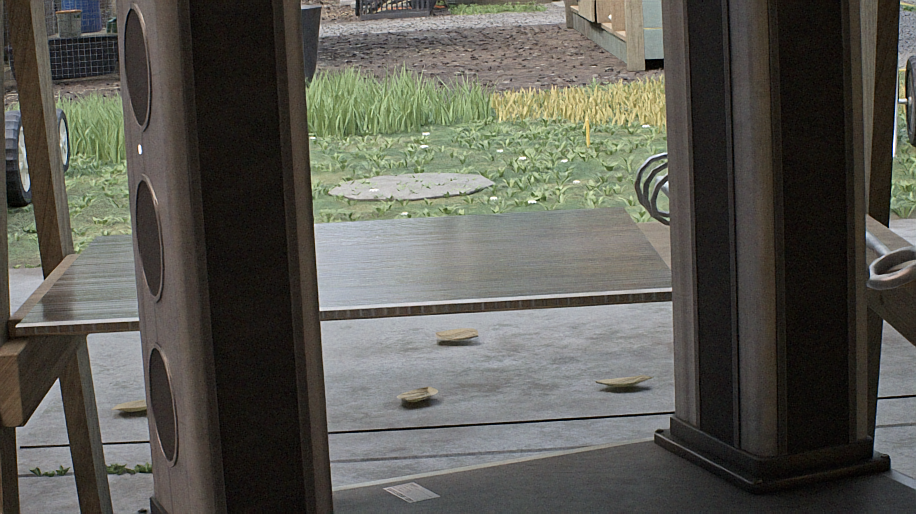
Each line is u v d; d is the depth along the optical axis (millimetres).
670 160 1231
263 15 1006
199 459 1029
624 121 5272
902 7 10106
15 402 1491
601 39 8136
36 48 1728
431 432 2305
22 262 3629
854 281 1162
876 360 1909
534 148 4823
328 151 5036
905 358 2522
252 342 1030
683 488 1171
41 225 1800
